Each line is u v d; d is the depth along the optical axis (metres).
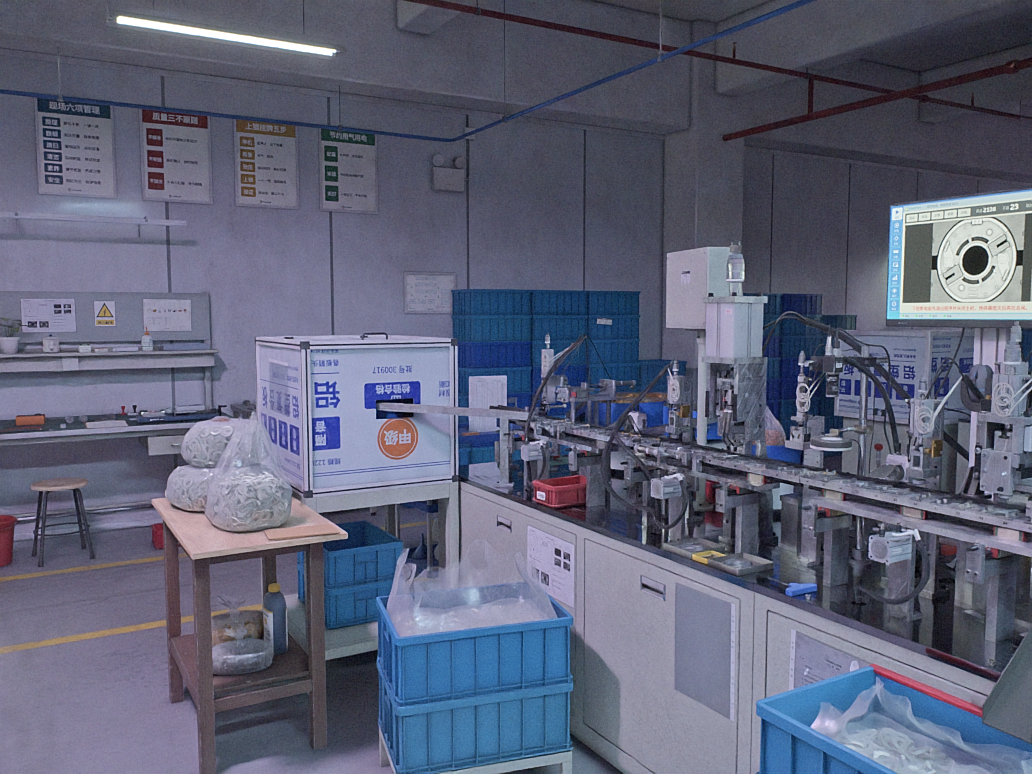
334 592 3.474
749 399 2.428
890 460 2.112
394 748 2.527
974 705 1.546
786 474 2.213
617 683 2.645
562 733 2.582
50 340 5.277
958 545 1.951
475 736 2.496
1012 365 1.777
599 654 2.722
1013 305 2.032
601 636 2.709
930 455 2.001
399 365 3.358
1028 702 1.448
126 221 5.352
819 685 1.637
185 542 2.586
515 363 6.763
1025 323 2.010
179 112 5.612
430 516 4.256
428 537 4.264
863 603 1.988
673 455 2.561
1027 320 2.006
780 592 2.057
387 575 3.595
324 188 6.329
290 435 3.377
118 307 5.652
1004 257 2.045
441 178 6.741
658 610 2.458
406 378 3.376
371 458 3.327
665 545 2.424
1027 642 1.547
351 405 3.271
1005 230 2.040
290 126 6.173
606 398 3.332
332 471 3.253
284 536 2.616
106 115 5.580
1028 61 5.328
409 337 3.806
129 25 4.571
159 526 5.479
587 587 2.764
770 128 7.157
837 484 2.072
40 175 5.416
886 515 1.929
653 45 5.986
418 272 6.745
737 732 2.207
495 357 6.670
